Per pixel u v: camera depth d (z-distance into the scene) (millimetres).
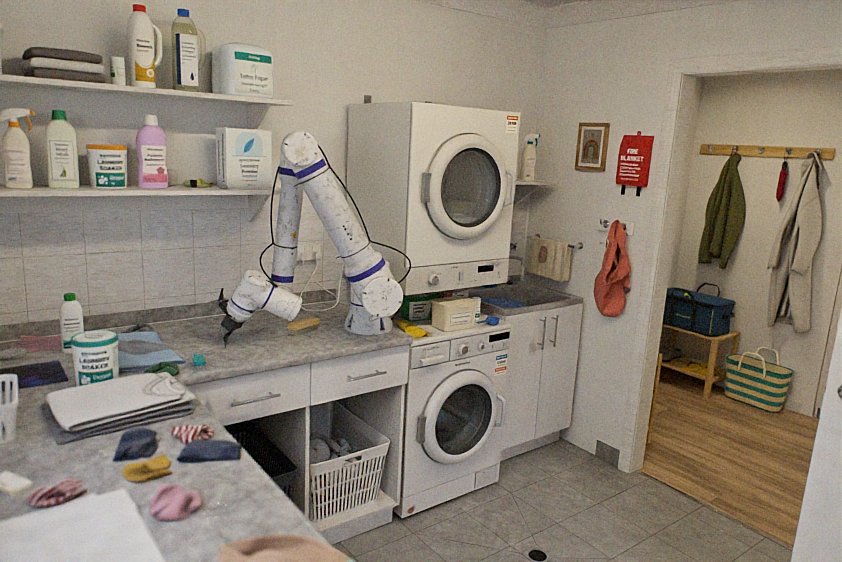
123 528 1225
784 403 4331
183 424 1676
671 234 3115
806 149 4071
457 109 2596
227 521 1268
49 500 1288
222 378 2078
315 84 2767
